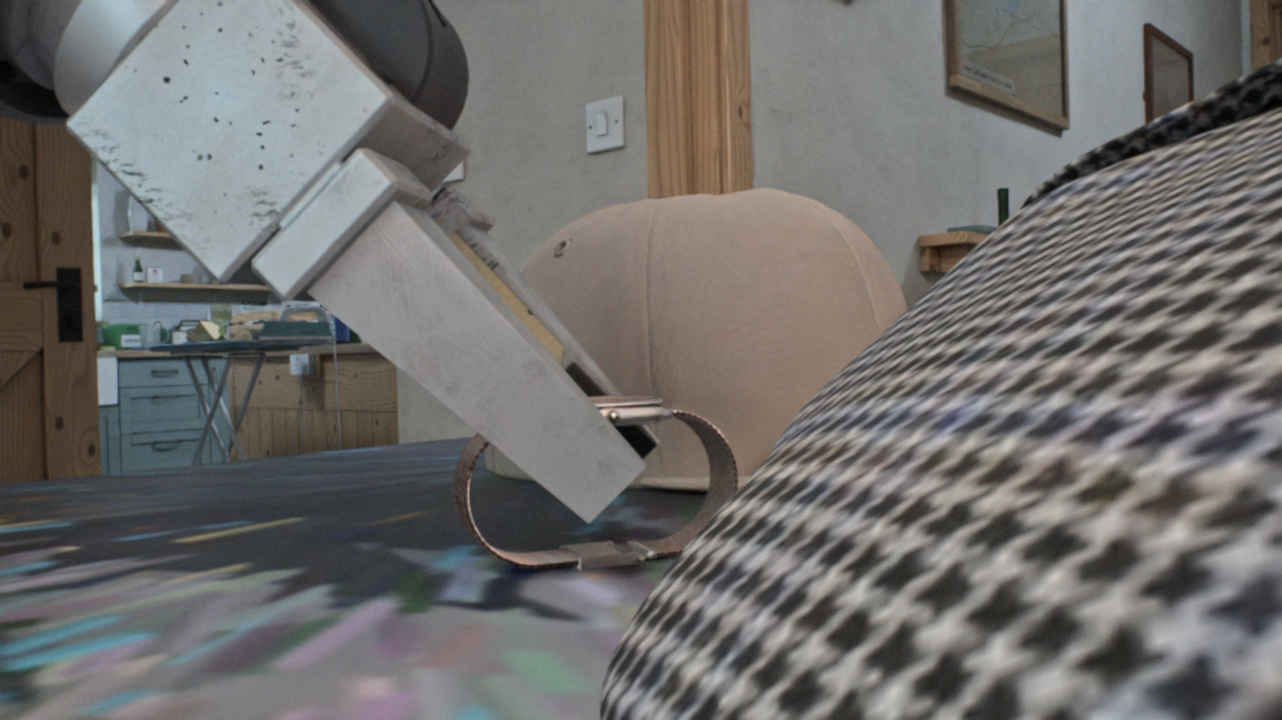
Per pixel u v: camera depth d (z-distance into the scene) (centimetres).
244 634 20.3
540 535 30.4
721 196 43.8
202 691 16.8
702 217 41.9
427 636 19.8
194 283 659.7
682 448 39.6
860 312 42.1
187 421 596.5
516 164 191.8
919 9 197.6
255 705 16.1
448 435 207.2
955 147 208.4
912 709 7.2
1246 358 8.1
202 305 663.4
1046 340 11.0
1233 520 6.5
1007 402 10.1
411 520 33.9
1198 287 9.9
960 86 205.9
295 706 16.0
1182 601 6.3
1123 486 7.6
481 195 198.6
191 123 23.3
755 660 9.3
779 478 12.8
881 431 11.8
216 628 20.8
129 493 43.0
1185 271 10.5
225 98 23.2
